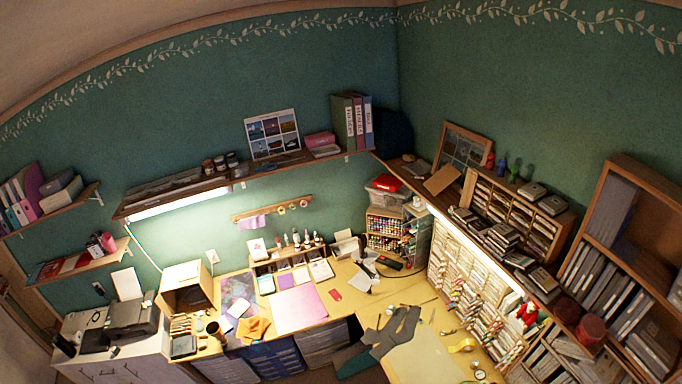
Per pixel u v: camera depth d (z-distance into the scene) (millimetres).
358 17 1322
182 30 1031
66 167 1057
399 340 1335
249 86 1322
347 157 1753
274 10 1153
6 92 454
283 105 1443
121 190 1286
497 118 982
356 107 1353
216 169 1468
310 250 1844
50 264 1150
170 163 1348
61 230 1183
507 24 757
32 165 895
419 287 1633
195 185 1265
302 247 1865
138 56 1003
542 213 767
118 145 1168
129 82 1045
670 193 338
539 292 706
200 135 1347
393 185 1663
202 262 1679
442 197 1244
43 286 1241
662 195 346
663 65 310
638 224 501
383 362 1243
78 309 1470
